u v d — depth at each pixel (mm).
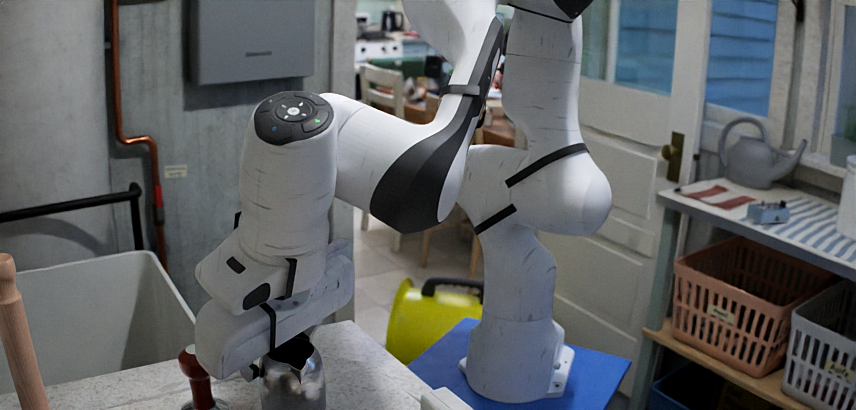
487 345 1080
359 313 3020
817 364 1451
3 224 1222
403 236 3924
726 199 1732
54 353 1294
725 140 1957
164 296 1278
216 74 1835
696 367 2094
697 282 1743
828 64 1752
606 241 2428
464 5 709
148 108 1858
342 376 855
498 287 1039
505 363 1065
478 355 1105
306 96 595
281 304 689
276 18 1884
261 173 573
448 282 2280
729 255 1994
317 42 2100
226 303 607
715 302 2000
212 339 642
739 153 1872
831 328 1711
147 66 1819
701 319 1847
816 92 1749
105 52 1733
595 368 1175
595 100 2353
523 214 987
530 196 968
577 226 951
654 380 2303
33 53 1170
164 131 1907
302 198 587
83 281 1307
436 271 3481
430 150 626
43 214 1241
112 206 1524
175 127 1924
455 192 653
